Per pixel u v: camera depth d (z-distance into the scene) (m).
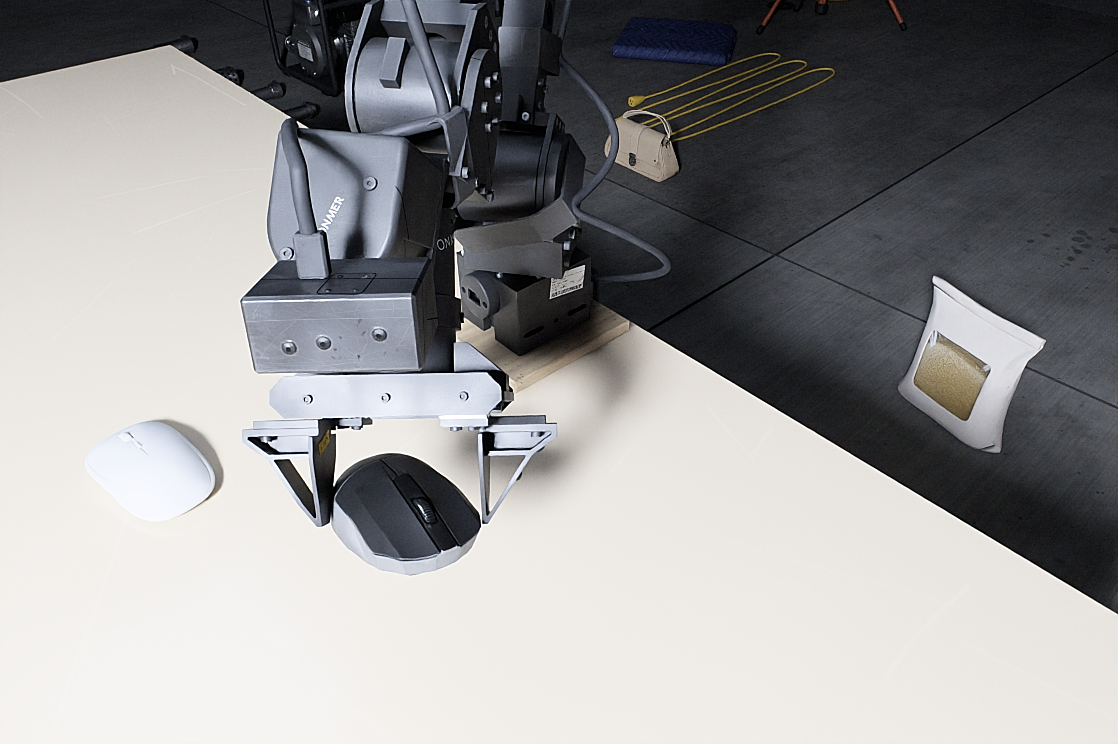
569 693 0.490
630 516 0.595
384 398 0.402
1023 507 1.665
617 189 2.765
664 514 0.596
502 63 0.630
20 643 0.520
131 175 1.037
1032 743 0.463
